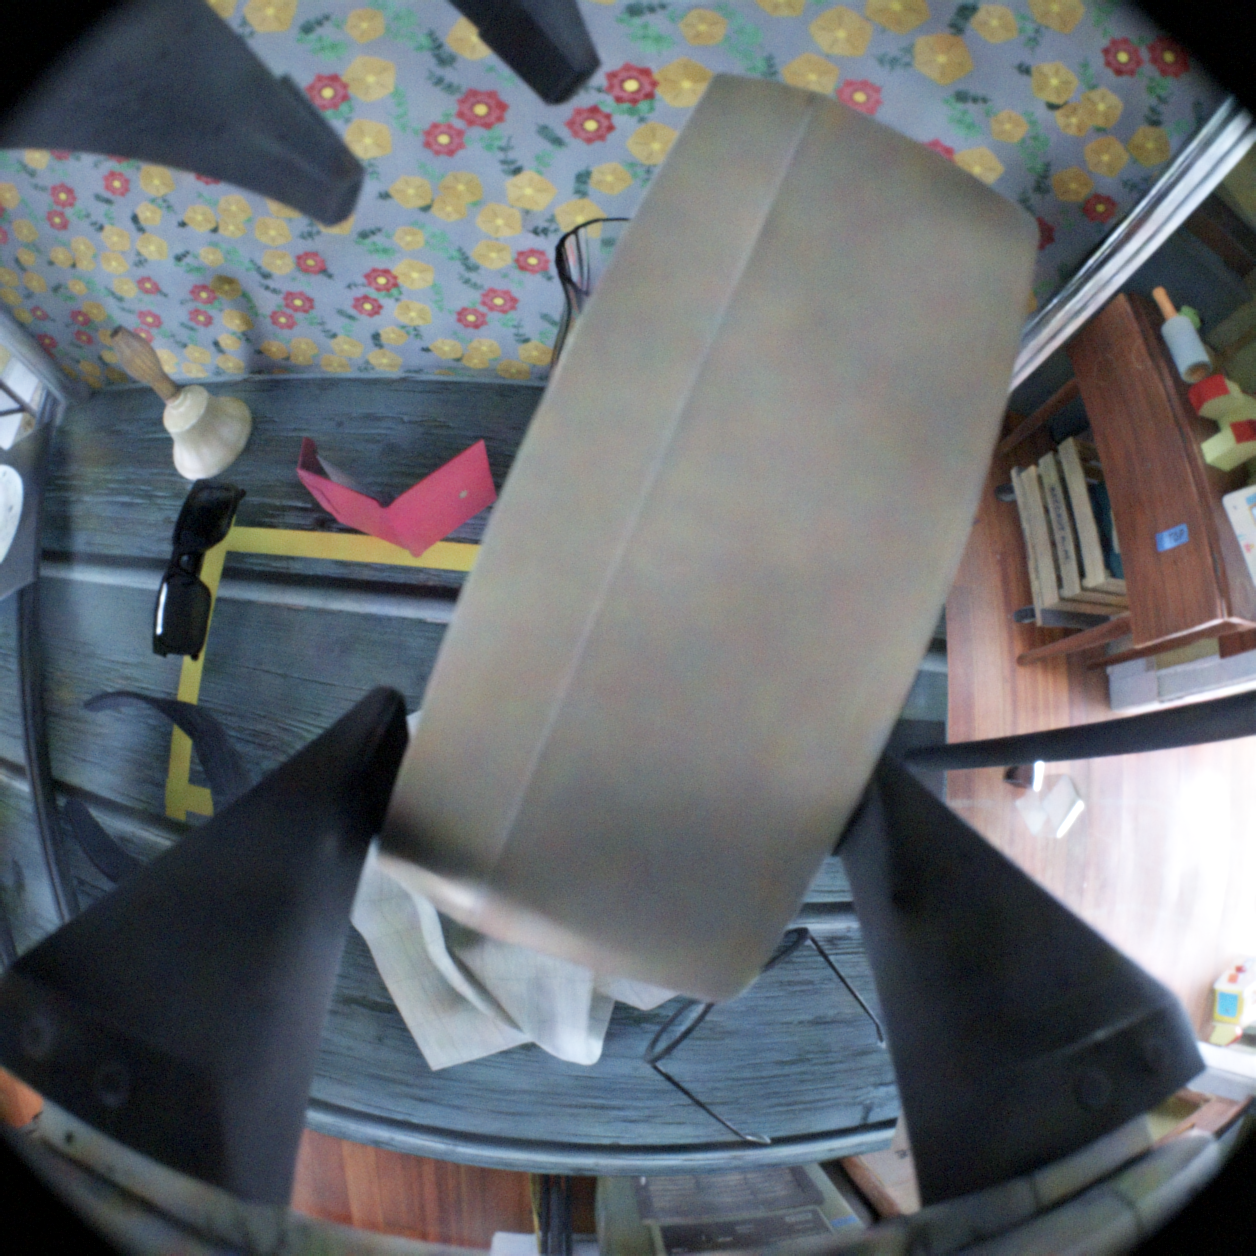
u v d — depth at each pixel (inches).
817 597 2.65
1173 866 52.84
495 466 17.45
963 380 2.56
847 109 2.41
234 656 15.38
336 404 17.54
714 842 2.76
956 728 54.40
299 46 6.49
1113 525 50.36
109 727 14.35
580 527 2.62
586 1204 39.84
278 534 16.35
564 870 2.75
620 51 7.44
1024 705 55.73
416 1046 13.33
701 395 2.54
